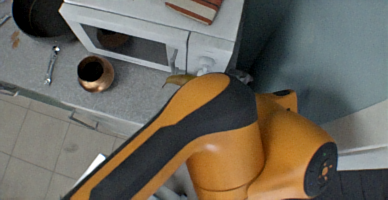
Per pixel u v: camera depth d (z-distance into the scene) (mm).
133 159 224
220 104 259
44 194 1513
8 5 942
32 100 1712
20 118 1661
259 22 1277
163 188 1398
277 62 1090
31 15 929
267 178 287
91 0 665
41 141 1625
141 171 214
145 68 898
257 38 1419
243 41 1485
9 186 1504
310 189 278
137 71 892
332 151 288
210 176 280
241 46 1545
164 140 235
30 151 1595
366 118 380
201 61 698
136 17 659
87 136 1666
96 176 223
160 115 276
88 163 1609
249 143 278
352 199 1646
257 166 292
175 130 242
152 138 241
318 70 651
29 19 921
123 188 203
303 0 916
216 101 260
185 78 587
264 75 1280
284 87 908
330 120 524
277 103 396
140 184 211
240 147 272
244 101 269
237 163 275
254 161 287
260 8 1174
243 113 265
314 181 277
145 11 665
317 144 280
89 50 875
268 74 1200
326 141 285
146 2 674
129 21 654
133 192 206
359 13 499
